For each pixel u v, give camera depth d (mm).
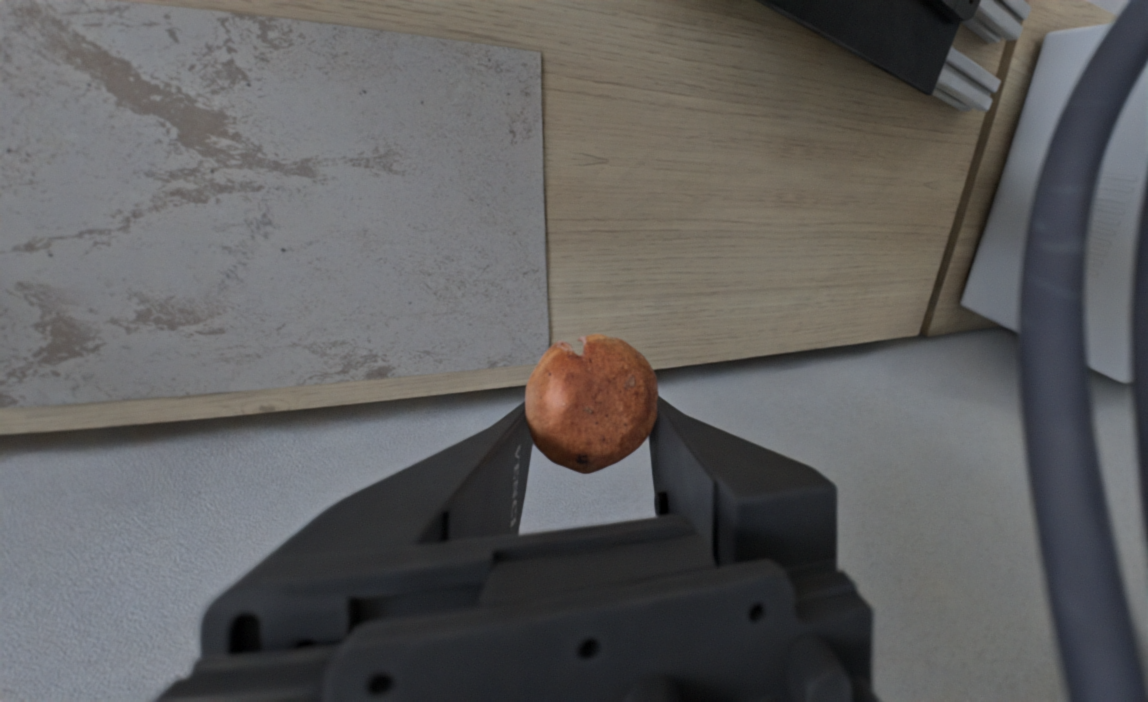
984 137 469
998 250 488
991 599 227
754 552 65
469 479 71
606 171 293
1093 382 483
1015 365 507
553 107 266
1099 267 392
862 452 335
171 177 206
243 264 231
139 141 196
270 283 239
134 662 152
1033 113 446
